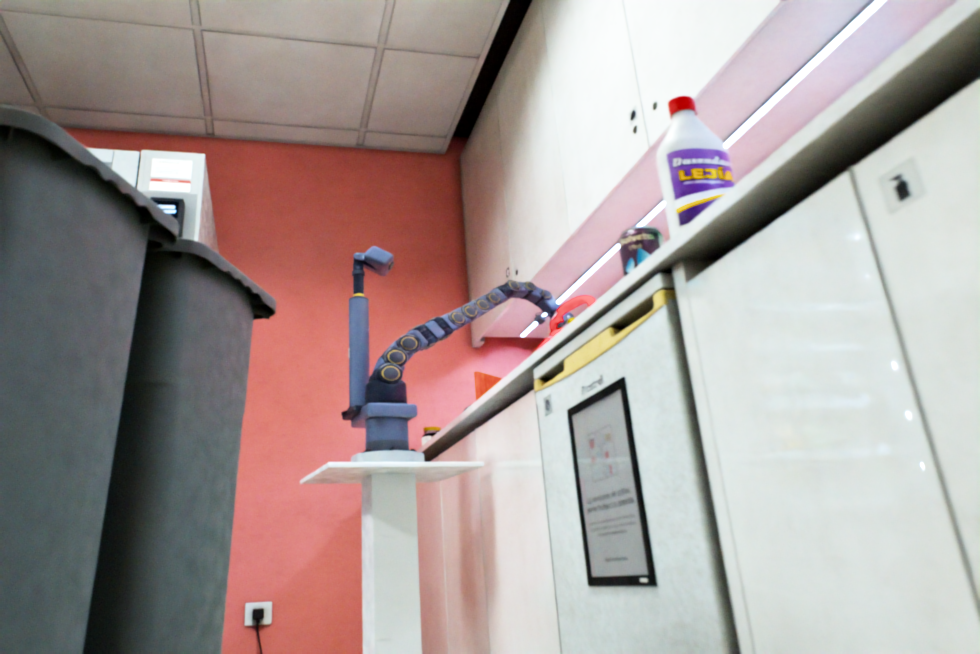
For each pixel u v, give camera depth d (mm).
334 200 3459
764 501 828
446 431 2242
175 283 922
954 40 602
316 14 2723
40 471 647
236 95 3157
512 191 2795
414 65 3025
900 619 645
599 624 1193
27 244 662
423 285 3392
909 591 637
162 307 906
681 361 1000
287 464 2971
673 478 990
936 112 627
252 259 3265
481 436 1950
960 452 595
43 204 685
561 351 1391
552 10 2443
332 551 2884
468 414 1999
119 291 784
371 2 2679
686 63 1617
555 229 2348
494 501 1818
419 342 2049
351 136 3496
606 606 1171
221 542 949
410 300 3350
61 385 681
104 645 777
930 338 625
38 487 643
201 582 890
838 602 716
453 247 3498
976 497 580
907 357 647
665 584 1000
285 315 3201
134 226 822
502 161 2935
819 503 745
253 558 2816
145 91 3102
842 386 720
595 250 2401
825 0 1355
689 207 1018
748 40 1415
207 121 3339
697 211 1013
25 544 623
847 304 718
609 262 2504
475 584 1957
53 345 677
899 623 646
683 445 969
